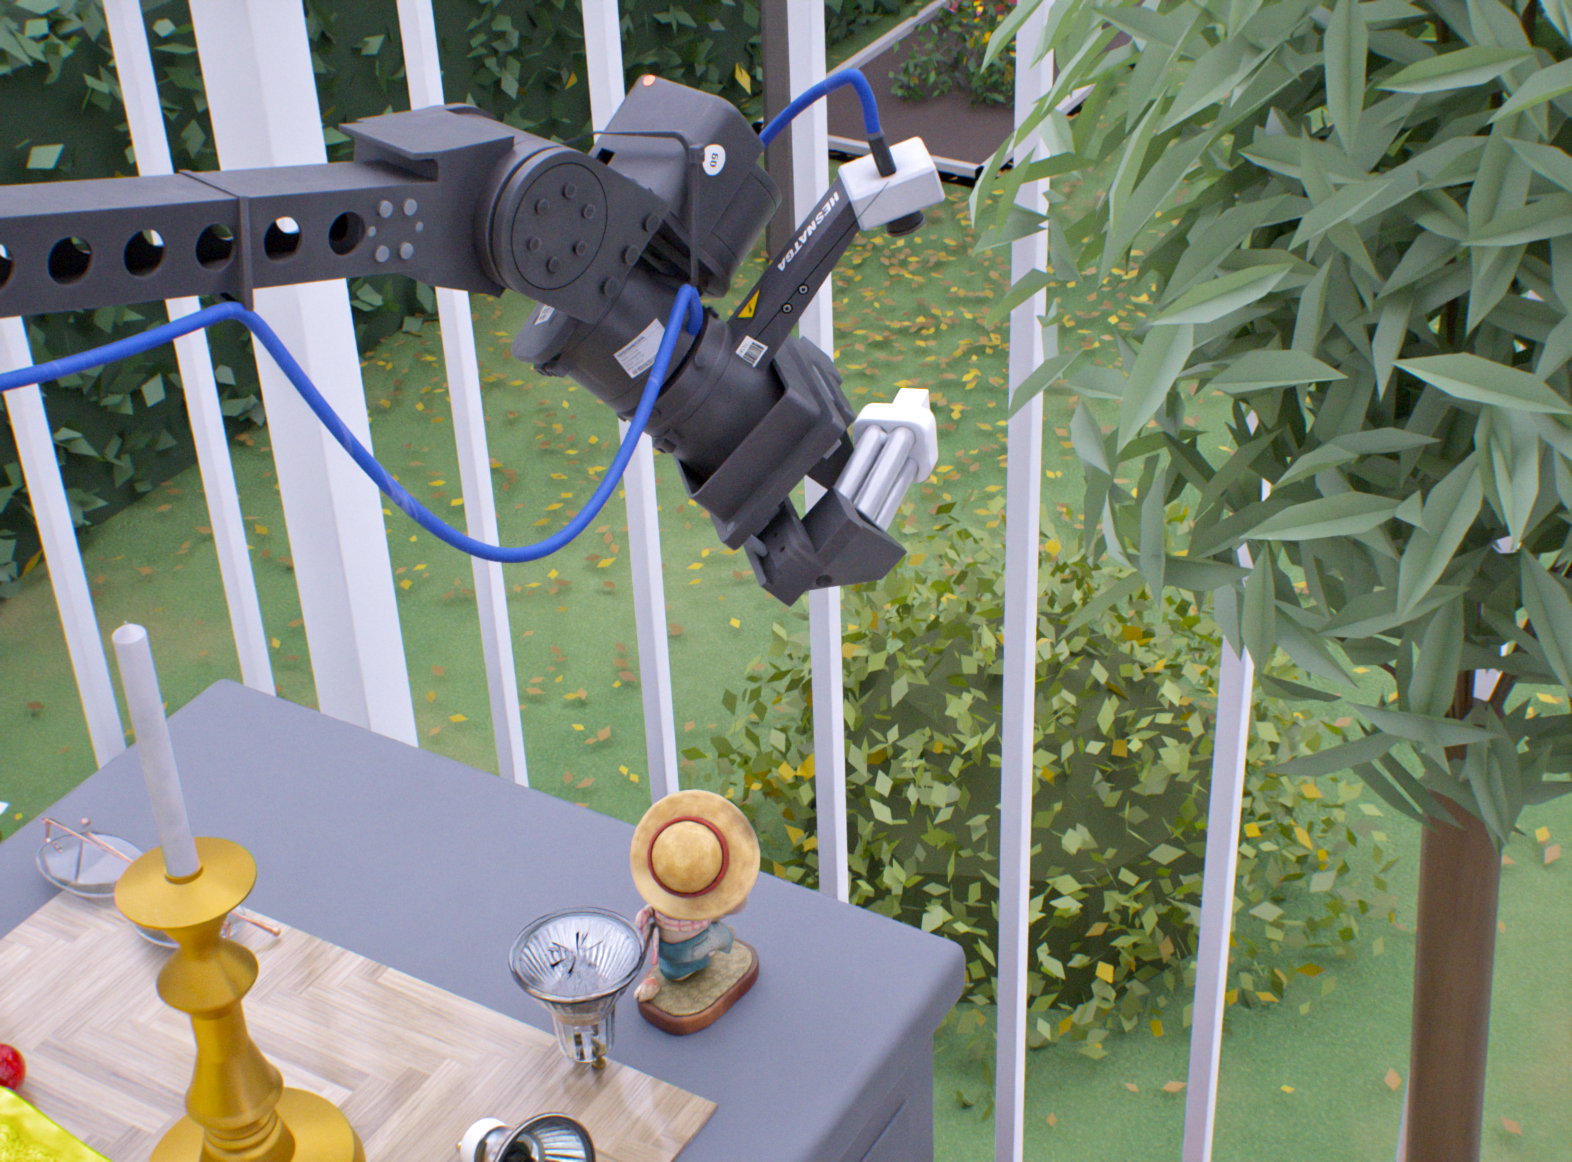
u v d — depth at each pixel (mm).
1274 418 644
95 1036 1021
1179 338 598
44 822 1114
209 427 1239
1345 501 583
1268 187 652
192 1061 1006
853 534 945
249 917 1082
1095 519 723
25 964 1061
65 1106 987
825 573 958
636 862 990
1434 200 573
